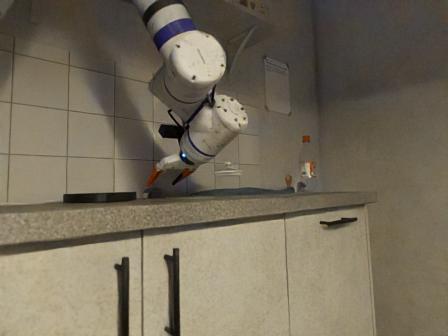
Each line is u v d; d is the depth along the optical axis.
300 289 0.822
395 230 1.585
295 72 1.837
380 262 1.636
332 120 1.888
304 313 0.824
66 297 0.455
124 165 1.081
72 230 0.433
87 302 0.474
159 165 0.814
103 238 0.498
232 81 1.480
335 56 1.890
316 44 1.999
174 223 0.542
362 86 1.751
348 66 1.822
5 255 0.412
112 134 1.063
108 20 1.097
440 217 1.437
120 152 1.075
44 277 0.439
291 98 1.786
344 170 1.814
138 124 1.130
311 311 0.845
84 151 0.996
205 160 0.770
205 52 0.535
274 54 1.718
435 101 1.473
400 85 1.596
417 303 1.495
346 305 0.967
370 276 1.090
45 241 0.444
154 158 1.160
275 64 1.708
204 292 0.618
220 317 0.638
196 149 0.739
